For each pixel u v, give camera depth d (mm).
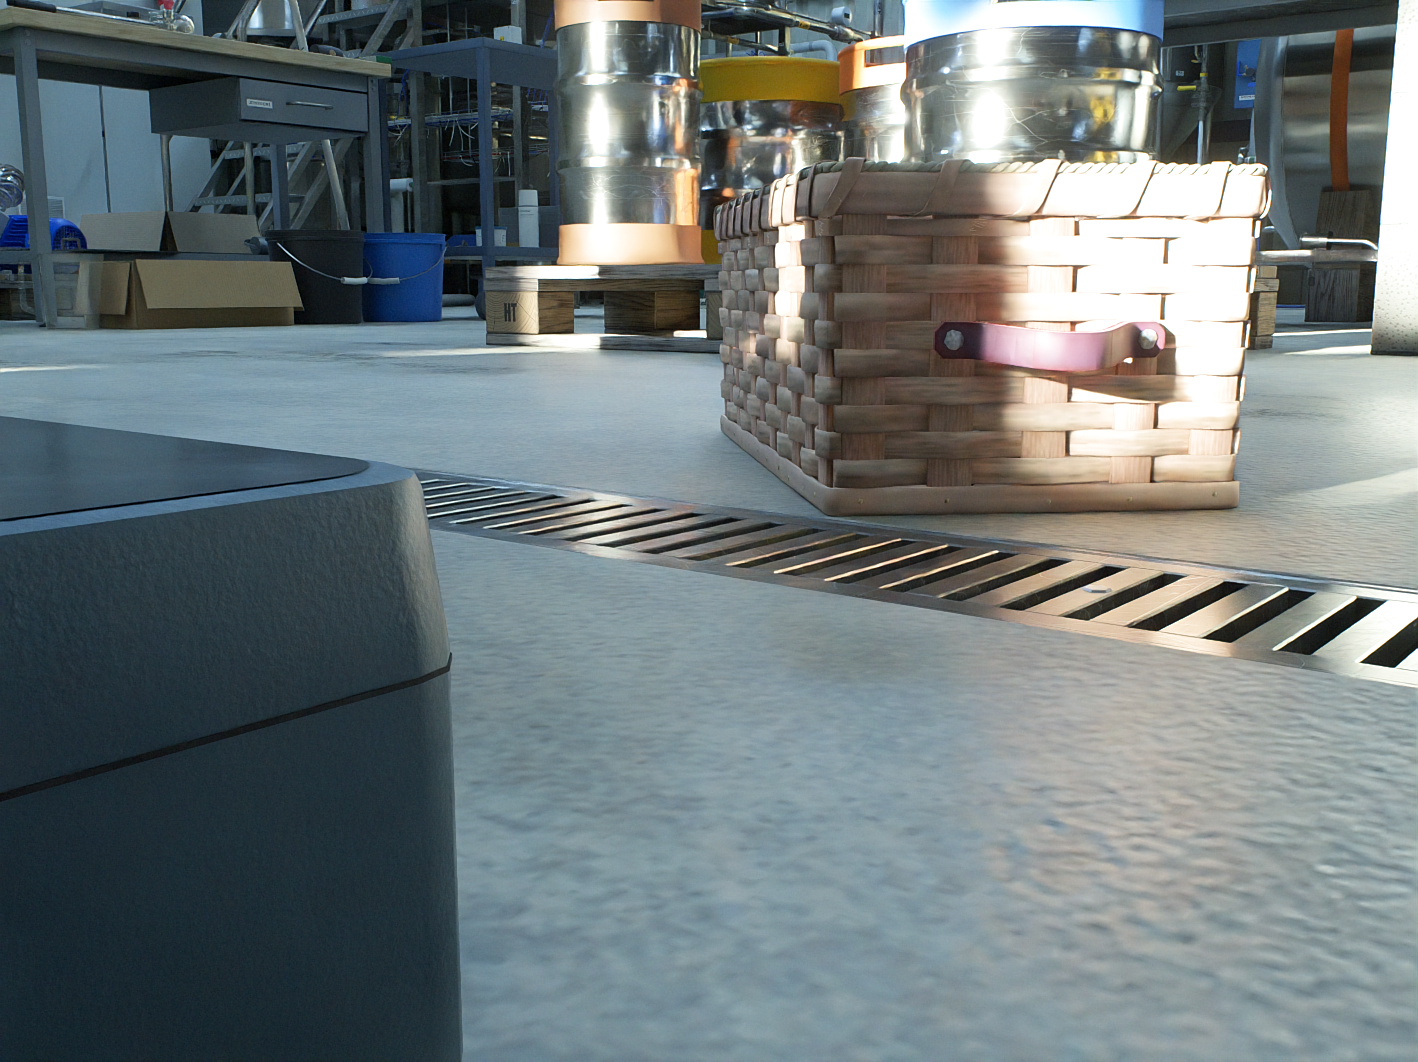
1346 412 1243
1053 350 640
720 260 2768
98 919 144
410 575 173
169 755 148
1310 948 239
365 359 2120
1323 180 4275
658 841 284
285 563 159
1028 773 324
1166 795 310
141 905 148
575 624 466
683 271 2318
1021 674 406
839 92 2638
